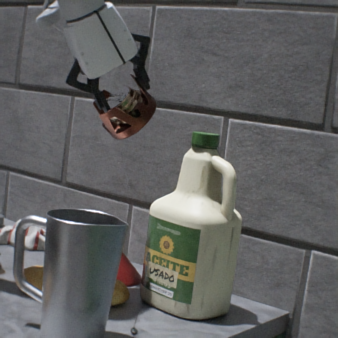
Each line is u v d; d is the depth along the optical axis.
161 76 1.312
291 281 1.147
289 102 1.143
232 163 1.216
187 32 1.271
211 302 1.051
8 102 1.603
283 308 1.157
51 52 1.504
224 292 1.068
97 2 1.051
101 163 1.414
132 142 1.360
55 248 0.857
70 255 0.850
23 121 1.568
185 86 1.277
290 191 1.145
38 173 1.537
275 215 1.163
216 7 1.232
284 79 1.148
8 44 1.603
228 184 1.039
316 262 1.116
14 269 0.924
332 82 1.095
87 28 1.068
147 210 1.341
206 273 1.036
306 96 1.123
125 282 1.186
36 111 1.539
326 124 1.103
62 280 0.857
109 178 1.400
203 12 1.248
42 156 1.528
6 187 1.614
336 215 1.093
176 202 1.070
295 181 1.139
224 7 1.222
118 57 1.109
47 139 1.517
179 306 1.047
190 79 1.269
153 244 1.087
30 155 1.554
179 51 1.284
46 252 0.874
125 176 1.373
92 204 1.433
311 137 1.119
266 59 1.168
